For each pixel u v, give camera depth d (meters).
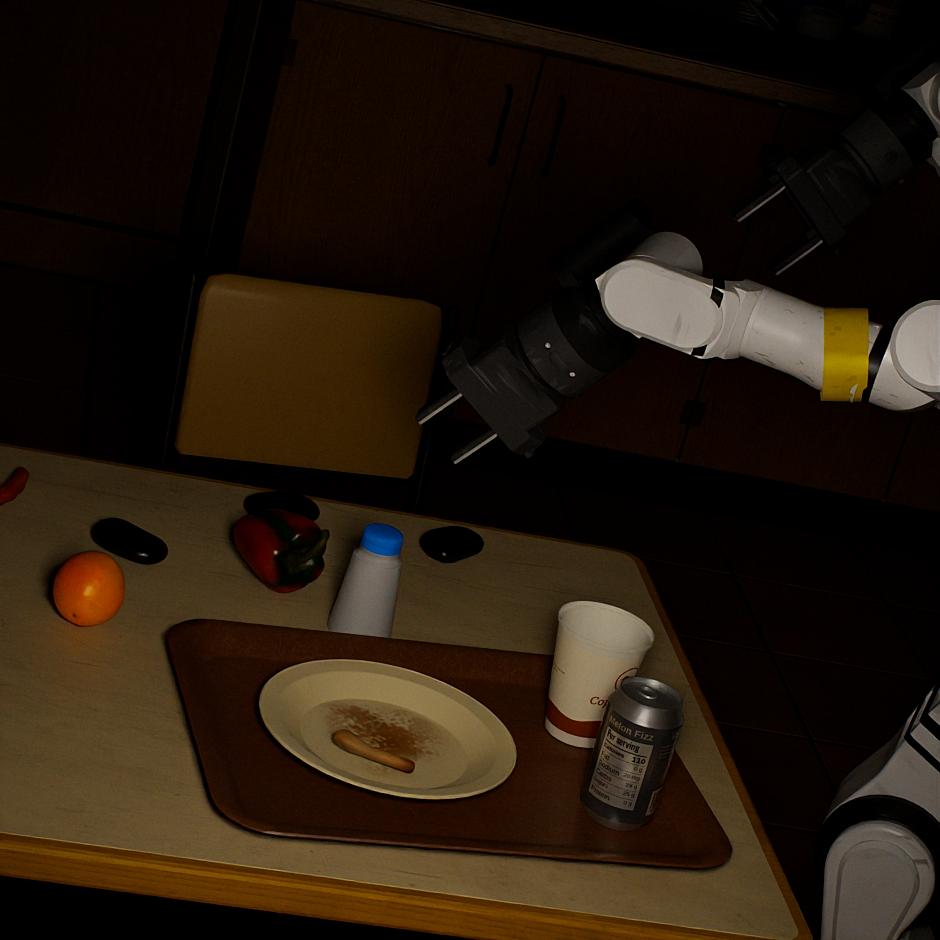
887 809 2.503
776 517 4.986
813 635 4.538
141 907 3.201
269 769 2.080
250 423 3.055
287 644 2.273
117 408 4.702
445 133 4.506
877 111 2.604
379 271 4.598
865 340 2.127
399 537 2.320
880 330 2.145
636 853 2.066
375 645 2.302
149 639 2.247
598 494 4.910
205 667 2.217
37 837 1.906
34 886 3.185
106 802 1.976
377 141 4.498
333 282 4.597
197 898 1.931
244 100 5.094
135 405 4.738
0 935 3.070
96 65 5.132
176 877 1.921
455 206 4.564
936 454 4.878
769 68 4.579
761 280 4.689
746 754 4.030
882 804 2.506
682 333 2.145
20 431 4.492
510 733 2.247
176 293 5.334
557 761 2.220
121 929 3.145
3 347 4.841
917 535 5.038
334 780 2.091
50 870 1.903
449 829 2.064
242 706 2.168
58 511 2.445
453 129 4.504
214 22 5.123
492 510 4.701
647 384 4.749
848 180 2.614
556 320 2.201
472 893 1.987
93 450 4.495
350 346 3.071
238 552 2.462
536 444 2.275
